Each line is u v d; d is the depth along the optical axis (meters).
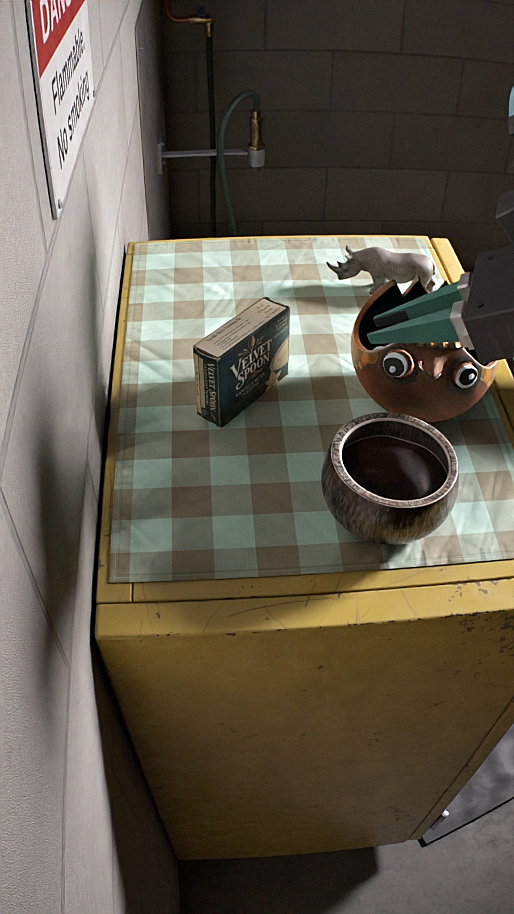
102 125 0.787
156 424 0.778
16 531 0.406
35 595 0.439
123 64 0.990
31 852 0.357
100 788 0.592
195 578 0.653
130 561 0.664
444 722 0.809
